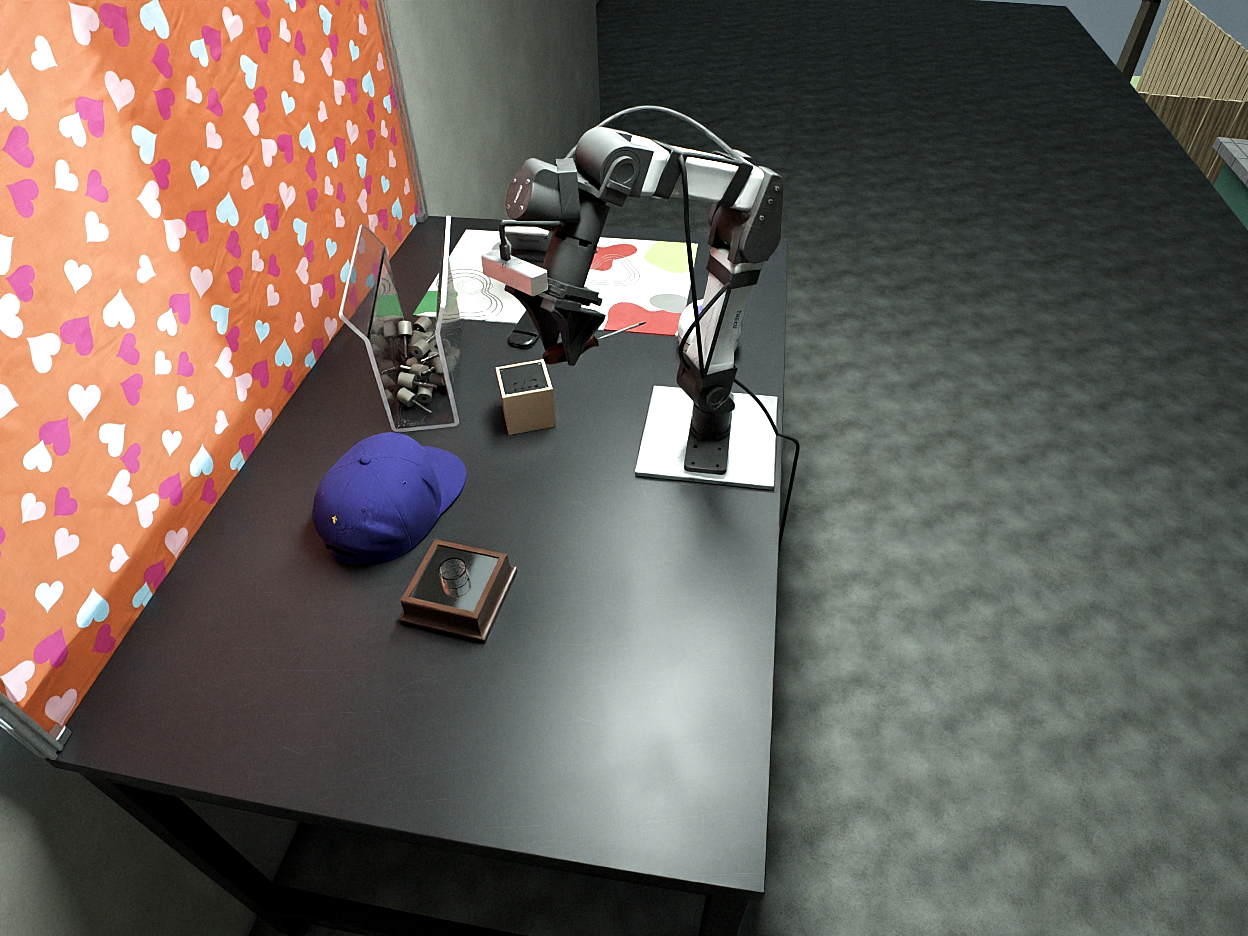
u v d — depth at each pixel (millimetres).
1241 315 3094
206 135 1138
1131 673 1971
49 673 954
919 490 2445
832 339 3016
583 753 951
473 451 1334
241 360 1289
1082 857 1658
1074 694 1936
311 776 935
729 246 1090
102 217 965
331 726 981
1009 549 2270
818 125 4509
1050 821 1716
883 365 2896
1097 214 3708
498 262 897
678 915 1607
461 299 1663
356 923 1396
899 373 2860
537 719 984
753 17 6093
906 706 1929
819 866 1668
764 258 1076
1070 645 2036
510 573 1132
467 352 1534
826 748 1858
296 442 1361
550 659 1045
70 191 912
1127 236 3555
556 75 3462
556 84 3480
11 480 876
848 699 1947
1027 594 2156
